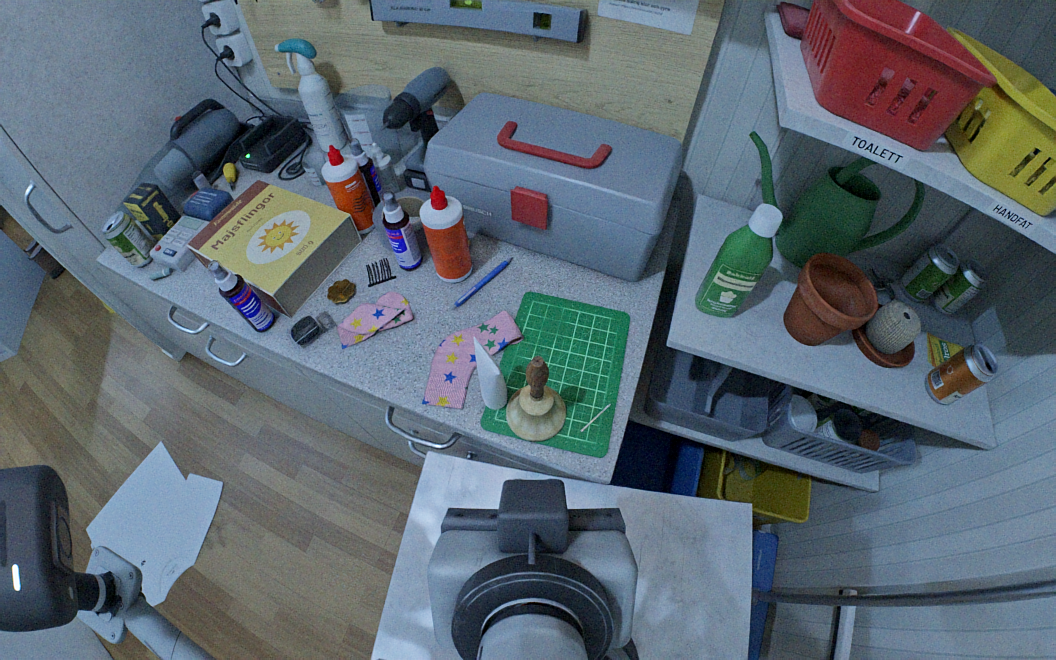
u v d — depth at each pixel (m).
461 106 0.776
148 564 1.056
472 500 0.562
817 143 0.626
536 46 0.630
